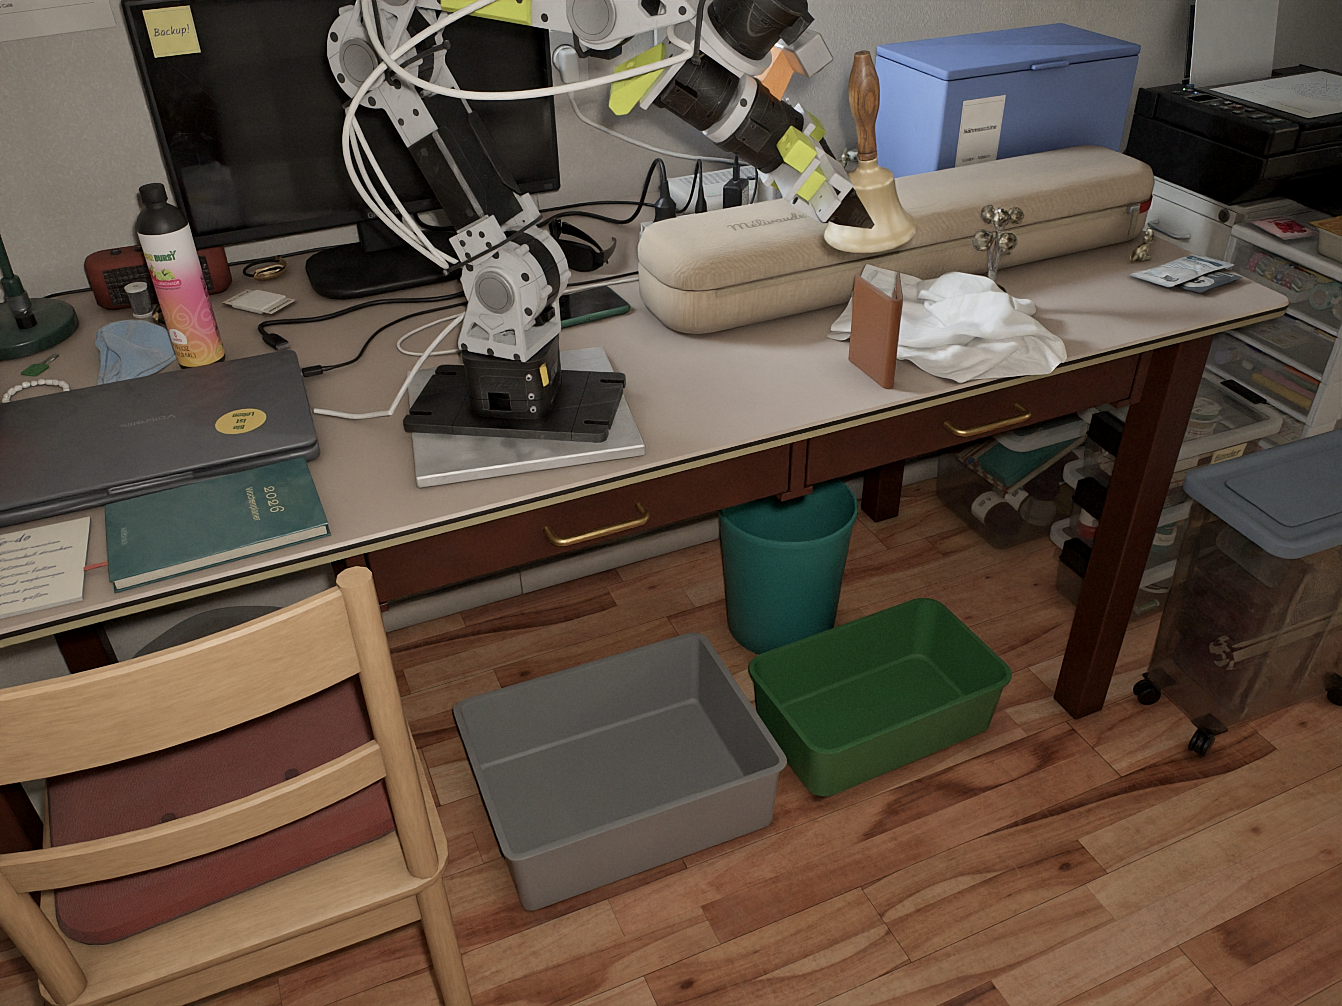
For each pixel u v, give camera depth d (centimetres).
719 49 80.7
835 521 190.6
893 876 153.1
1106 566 160.1
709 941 145.4
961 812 161.9
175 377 117.9
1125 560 157.3
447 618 200.7
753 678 169.6
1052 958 142.1
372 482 104.5
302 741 112.5
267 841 101.9
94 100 135.7
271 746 112.1
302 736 113.1
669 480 111.9
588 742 174.6
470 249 100.0
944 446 125.9
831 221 89.0
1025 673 185.6
